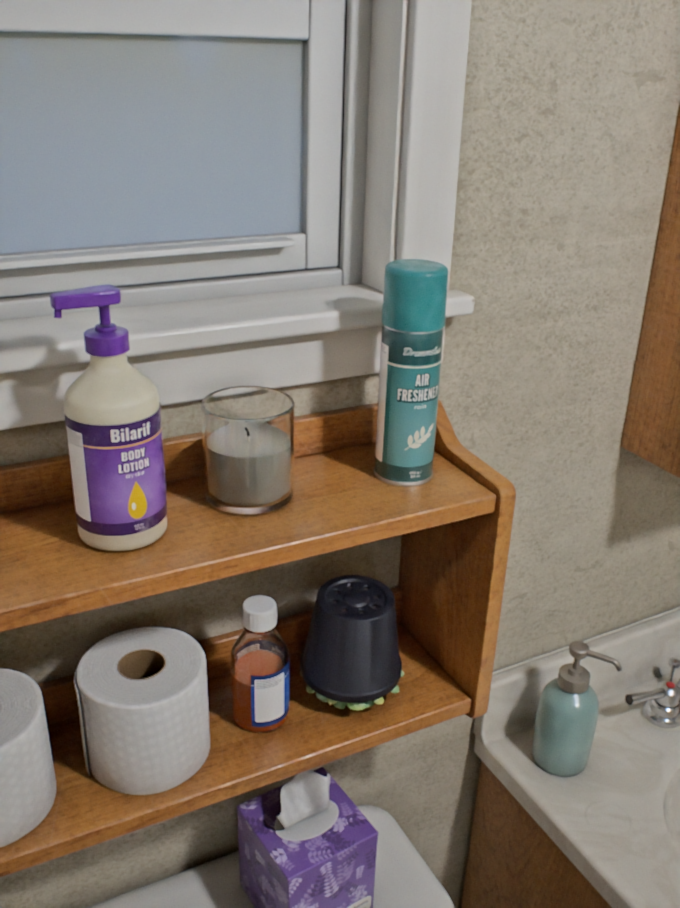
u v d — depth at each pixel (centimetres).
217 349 77.5
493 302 91.3
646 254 98.8
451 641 92.1
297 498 78.2
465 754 120.1
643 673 128.7
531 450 102.5
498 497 80.0
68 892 96.3
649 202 95.9
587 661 120.8
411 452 79.6
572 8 81.8
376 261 85.7
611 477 111.2
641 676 128.4
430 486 81.1
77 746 82.3
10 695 73.6
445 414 88.5
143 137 75.7
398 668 88.1
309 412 86.0
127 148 75.5
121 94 73.5
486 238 87.7
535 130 85.3
